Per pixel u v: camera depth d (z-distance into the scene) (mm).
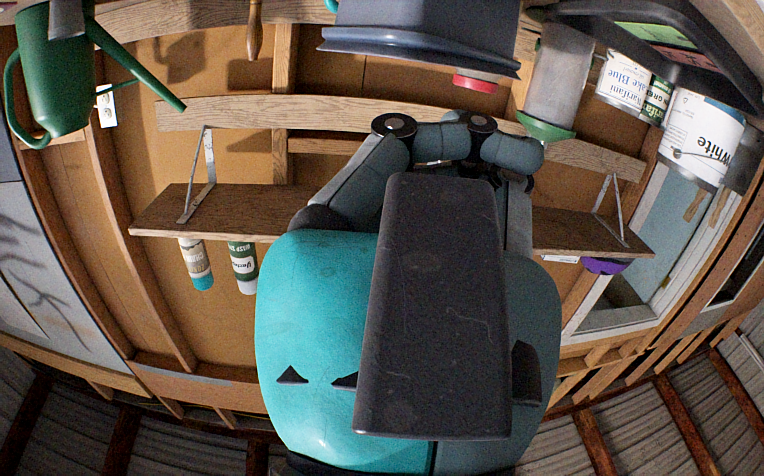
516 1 240
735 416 2226
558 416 2661
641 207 894
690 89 300
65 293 829
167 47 539
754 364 2322
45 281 774
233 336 1203
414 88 717
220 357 1296
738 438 1925
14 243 634
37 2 150
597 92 485
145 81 373
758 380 2168
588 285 1159
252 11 297
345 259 56
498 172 106
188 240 612
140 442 1761
